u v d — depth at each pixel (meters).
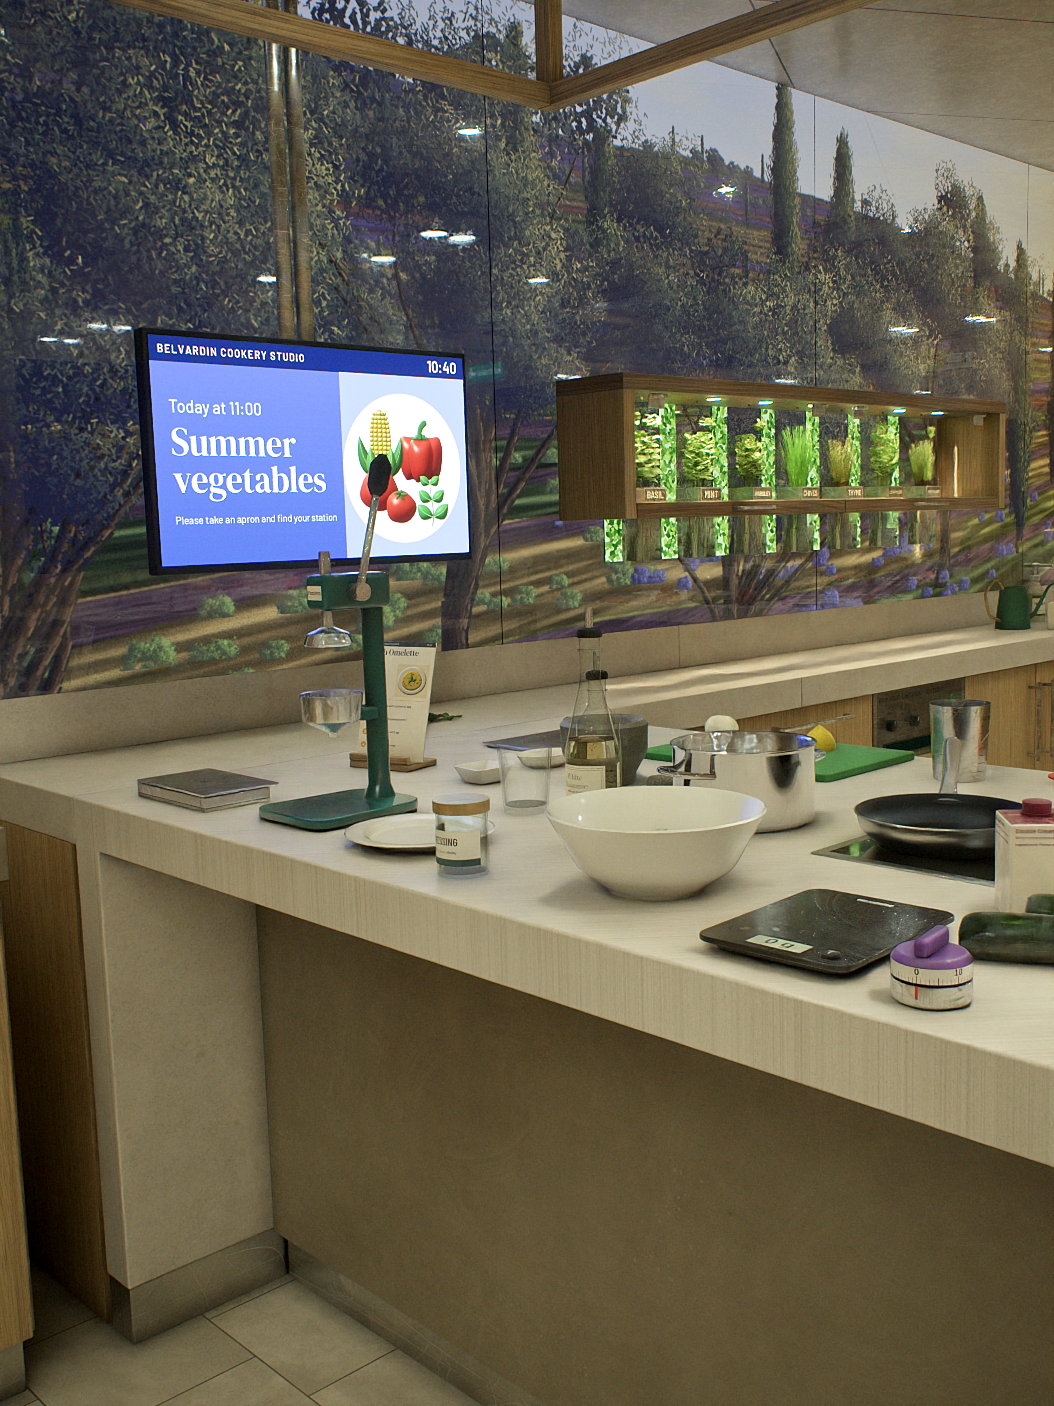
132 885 2.226
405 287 3.133
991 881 1.539
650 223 3.672
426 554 2.886
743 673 3.696
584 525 3.583
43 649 2.612
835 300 4.266
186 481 2.493
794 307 4.127
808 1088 1.553
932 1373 1.473
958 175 4.700
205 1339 2.302
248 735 2.839
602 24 3.479
